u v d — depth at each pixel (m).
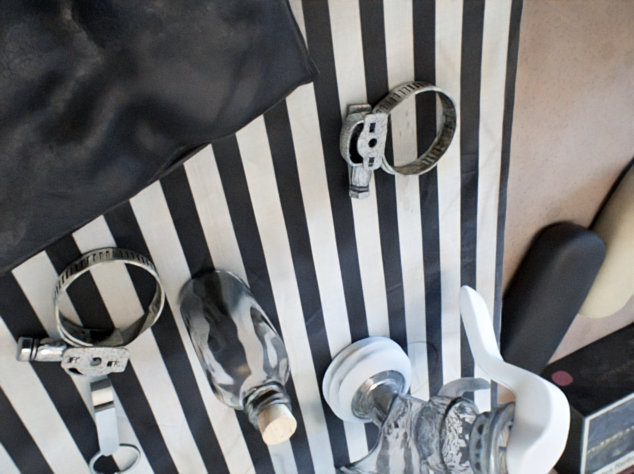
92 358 0.303
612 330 0.643
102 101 0.223
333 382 0.391
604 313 0.551
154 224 0.294
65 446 0.340
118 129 0.231
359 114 0.302
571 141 0.476
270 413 0.251
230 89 0.235
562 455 0.639
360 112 0.309
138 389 0.341
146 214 0.290
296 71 0.248
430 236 0.381
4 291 0.281
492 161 0.371
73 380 0.320
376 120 0.297
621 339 0.635
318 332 0.382
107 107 0.224
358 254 0.363
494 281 0.430
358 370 0.385
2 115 0.211
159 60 0.222
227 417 0.384
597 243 0.496
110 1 0.205
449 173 0.361
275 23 0.231
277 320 0.362
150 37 0.220
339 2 0.280
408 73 0.315
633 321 0.651
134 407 0.347
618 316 0.634
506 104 0.352
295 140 0.305
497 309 0.450
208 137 0.247
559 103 0.451
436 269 0.399
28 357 0.286
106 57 0.224
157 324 0.325
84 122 0.224
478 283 0.424
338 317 0.383
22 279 0.281
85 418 0.336
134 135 0.243
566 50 0.428
